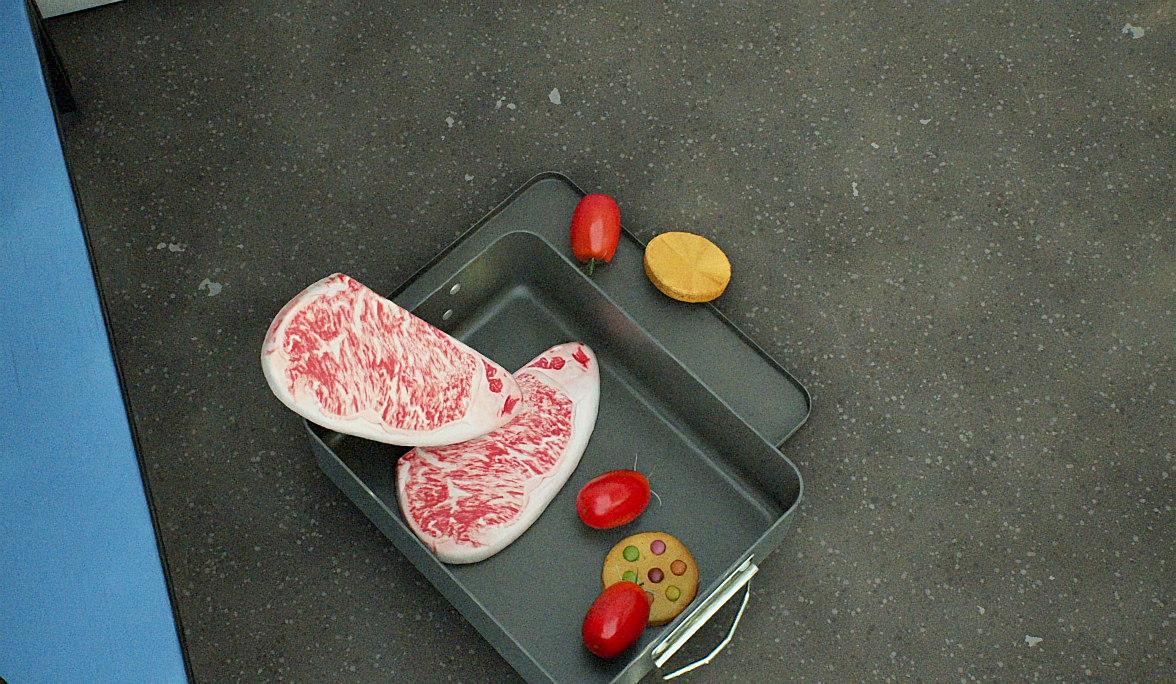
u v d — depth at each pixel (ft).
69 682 4.167
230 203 5.671
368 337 4.879
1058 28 6.006
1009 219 5.669
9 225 4.720
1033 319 5.508
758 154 5.774
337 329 4.834
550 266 5.225
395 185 5.708
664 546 5.016
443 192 5.698
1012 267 5.590
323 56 5.933
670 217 5.663
